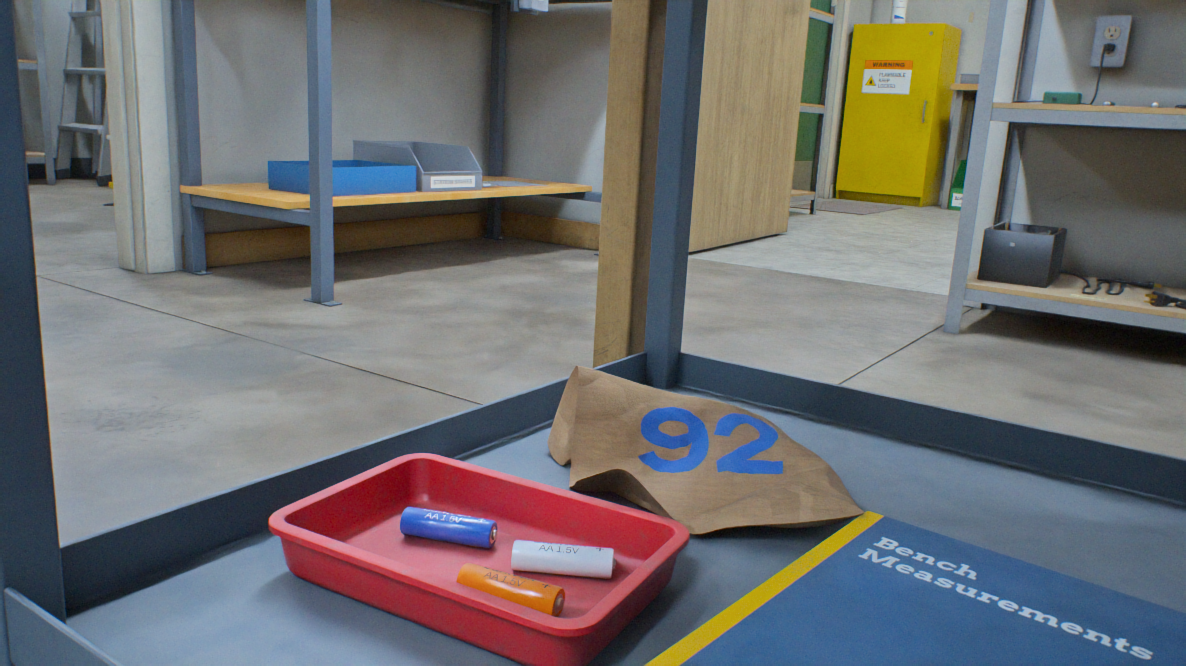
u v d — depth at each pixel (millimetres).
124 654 373
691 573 466
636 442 576
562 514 481
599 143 3067
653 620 420
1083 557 508
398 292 2236
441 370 1592
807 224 4339
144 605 409
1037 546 519
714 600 441
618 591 385
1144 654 373
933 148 5725
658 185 753
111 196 3913
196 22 2291
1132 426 1491
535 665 373
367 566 400
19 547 363
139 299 2007
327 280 2054
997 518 554
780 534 516
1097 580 482
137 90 2191
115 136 2269
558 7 3075
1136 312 1904
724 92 3133
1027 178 2342
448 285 2359
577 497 477
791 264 3046
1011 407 1559
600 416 576
